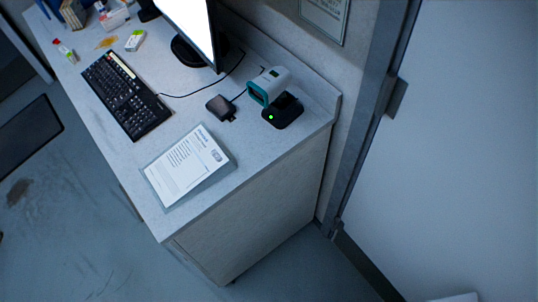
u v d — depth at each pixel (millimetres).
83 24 1258
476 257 732
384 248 1187
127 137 997
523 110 415
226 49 1055
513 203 538
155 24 1183
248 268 1711
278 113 885
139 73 1093
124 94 1033
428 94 579
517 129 445
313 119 913
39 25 1355
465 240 738
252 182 914
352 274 1614
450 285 915
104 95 1055
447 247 825
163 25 1172
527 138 436
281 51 908
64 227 1983
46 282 1871
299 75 911
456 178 649
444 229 793
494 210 595
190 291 1717
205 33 845
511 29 354
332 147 1066
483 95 468
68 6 1154
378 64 630
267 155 895
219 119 951
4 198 2160
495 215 600
